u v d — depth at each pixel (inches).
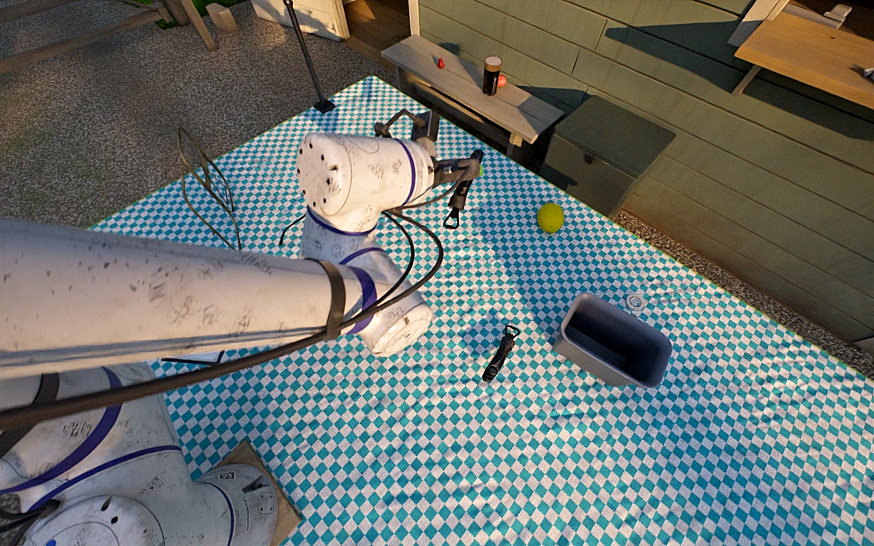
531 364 29.99
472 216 38.27
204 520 17.97
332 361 29.82
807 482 25.83
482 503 24.81
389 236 36.69
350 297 13.44
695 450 26.79
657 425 27.66
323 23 105.92
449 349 30.54
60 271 6.37
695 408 28.37
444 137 44.91
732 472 26.08
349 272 14.16
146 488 16.57
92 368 16.43
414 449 26.49
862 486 25.76
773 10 41.37
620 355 30.30
